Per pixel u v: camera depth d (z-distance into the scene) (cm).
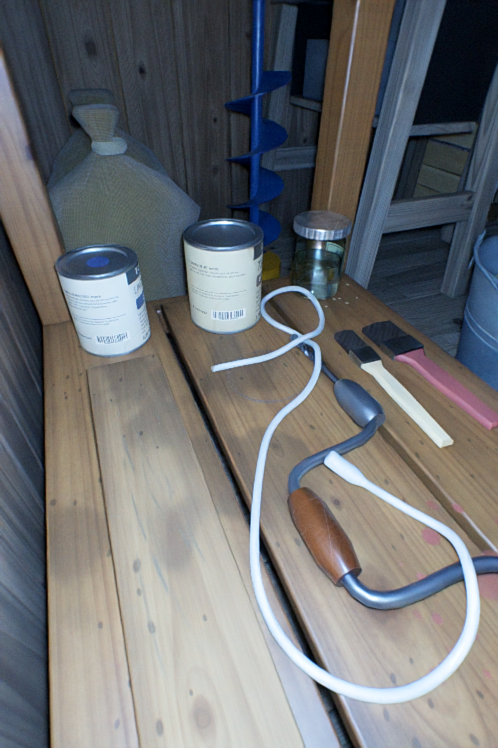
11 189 47.9
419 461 41.2
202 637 27.1
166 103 107.1
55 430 43.9
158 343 56.4
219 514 36.4
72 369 51.9
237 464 40.7
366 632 29.3
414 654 28.3
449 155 128.7
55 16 89.2
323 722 25.5
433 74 69.6
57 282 56.7
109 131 68.6
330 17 101.4
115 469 37.4
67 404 47.0
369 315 62.7
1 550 32.9
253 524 35.0
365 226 80.1
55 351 54.7
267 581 32.0
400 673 27.5
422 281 110.2
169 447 39.5
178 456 38.7
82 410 46.3
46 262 54.5
